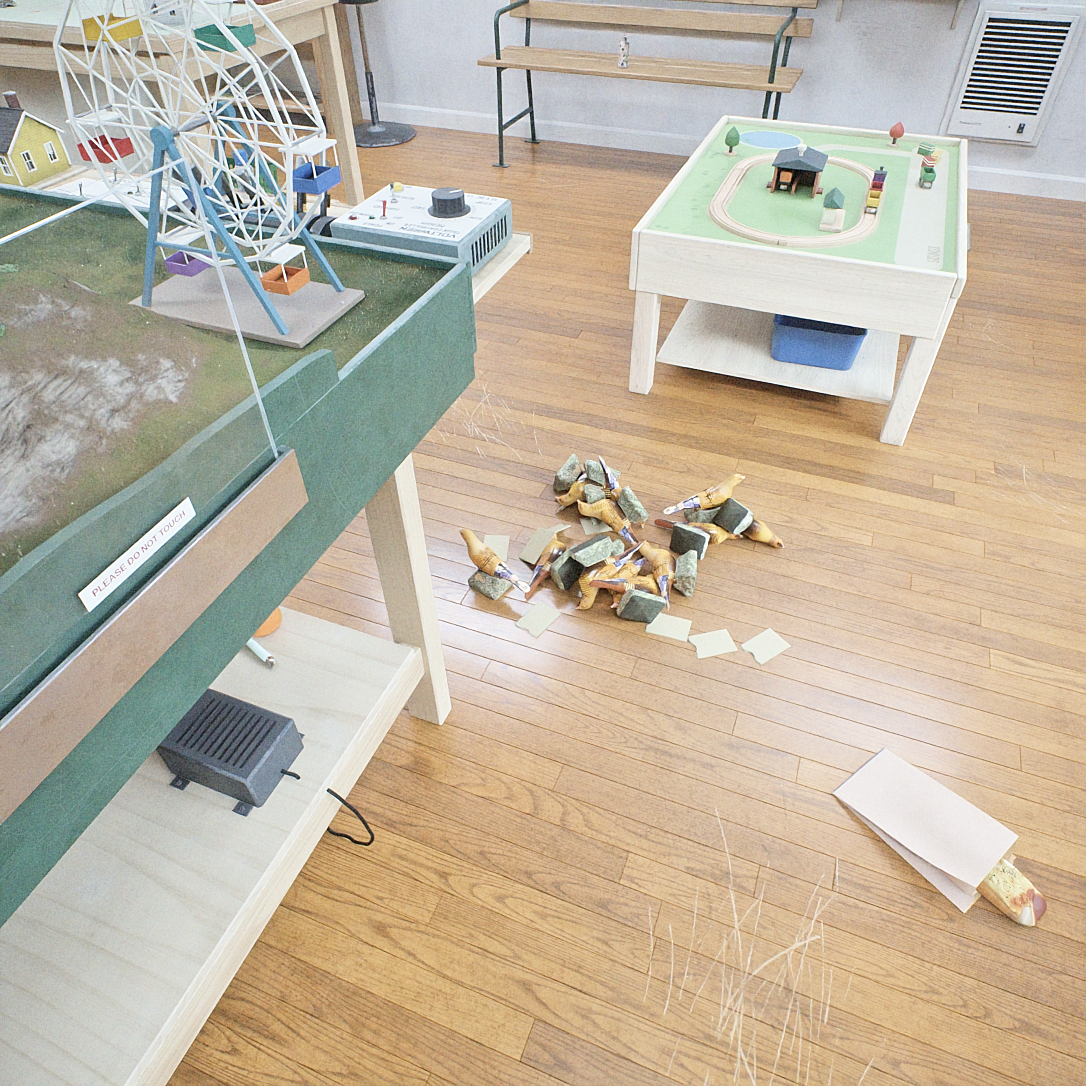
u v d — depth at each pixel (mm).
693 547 1782
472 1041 1102
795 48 3452
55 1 2377
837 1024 1115
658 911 1231
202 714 1120
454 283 941
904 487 1992
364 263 989
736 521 1792
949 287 1808
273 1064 1084
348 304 893
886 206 2159
